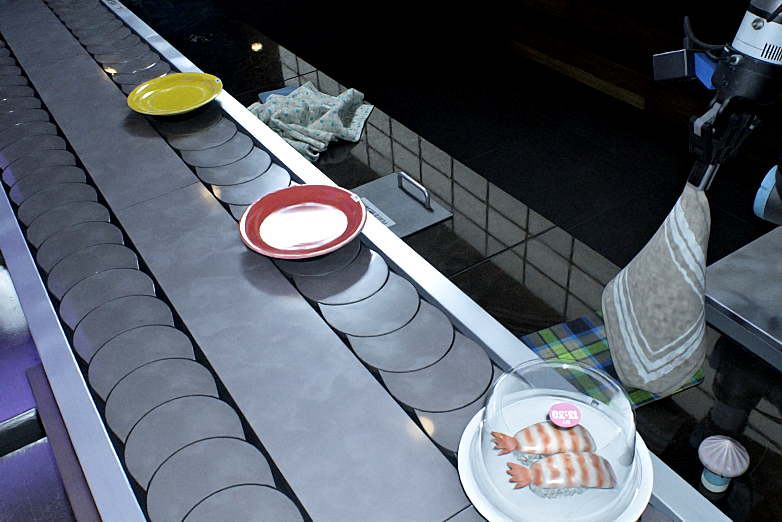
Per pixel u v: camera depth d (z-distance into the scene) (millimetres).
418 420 651
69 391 693
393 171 1612
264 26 4440
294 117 1708
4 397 915
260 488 601
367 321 754
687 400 1060
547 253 1352
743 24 803
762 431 1008
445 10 4012
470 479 562
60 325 770
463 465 572
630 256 2490
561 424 523
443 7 4017
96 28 1507
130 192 973
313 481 599
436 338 729
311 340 731
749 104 847
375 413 652
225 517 581
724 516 551
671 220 946
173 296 797
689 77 876
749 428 1014
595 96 3280
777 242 1302
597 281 1282
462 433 634
